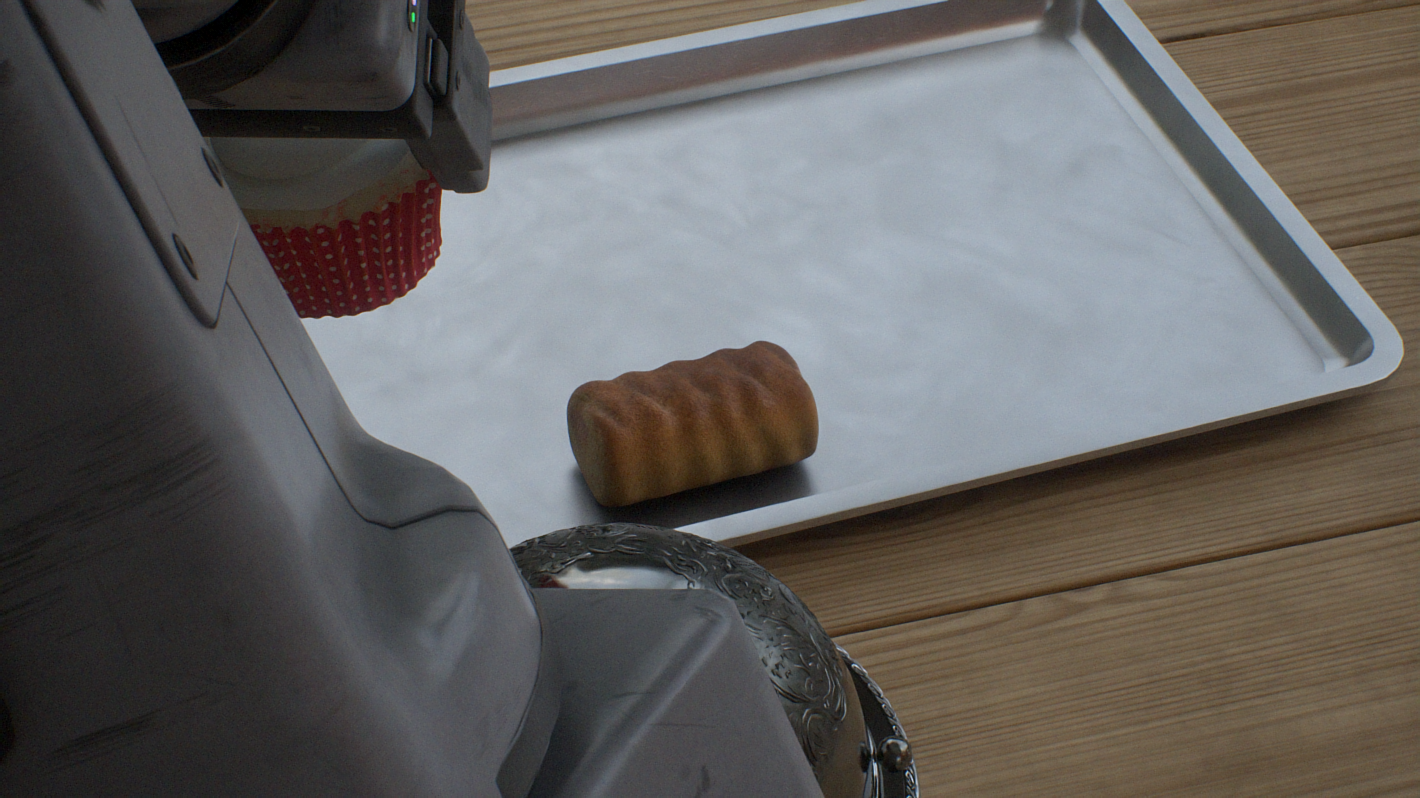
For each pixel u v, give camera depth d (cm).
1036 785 87.1
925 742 88.3
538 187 108.5
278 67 62.5
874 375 100.8
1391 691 90.3
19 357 22.1
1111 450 96.0
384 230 75.0
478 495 95.8
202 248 24.8
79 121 22.5
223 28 60.0
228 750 22.9
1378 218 108.5
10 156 21.8
